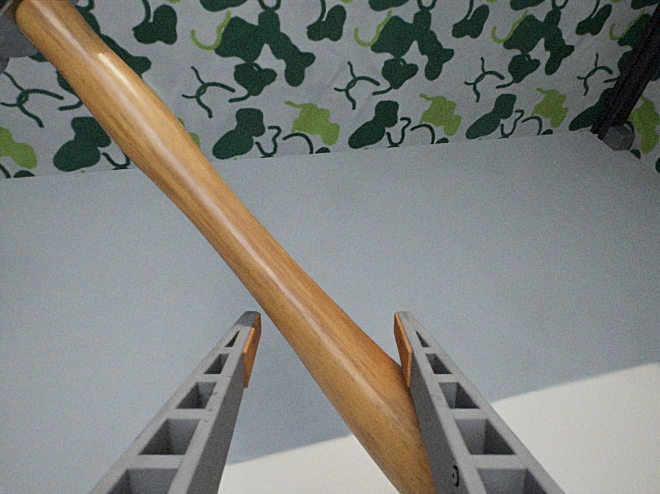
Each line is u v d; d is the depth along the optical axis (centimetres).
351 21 56.7
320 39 57.2
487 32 62.6
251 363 14.3
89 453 37.4
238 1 51.8
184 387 11.4
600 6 64.6
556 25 64.7
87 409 39.8
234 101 59.6
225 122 61.3
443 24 60.2
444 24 60.2
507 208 63.9
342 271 53.2
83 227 54.1
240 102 59.9
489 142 75.1
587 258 58.6
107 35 50.7
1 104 52.5
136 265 51.0
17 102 52.8
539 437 41.9
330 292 51.0
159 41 52.4
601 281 56.0
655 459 41.5
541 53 67.2
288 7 53.7
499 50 65.0
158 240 53.8
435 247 57.3
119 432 38.7
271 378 43.3
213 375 12.0
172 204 58.2
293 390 42.7
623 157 75.8
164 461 8.9
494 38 63.5
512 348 48.2
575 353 48.5
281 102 61.5
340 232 57.6
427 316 50.0
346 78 61.6
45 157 58.0
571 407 44.2
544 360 47.5
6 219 53.8
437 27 60.2
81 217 55.2
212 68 56.0
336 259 54.4
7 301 46.3
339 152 69.3
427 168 68.6
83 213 55.6
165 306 47.7
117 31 50.6
